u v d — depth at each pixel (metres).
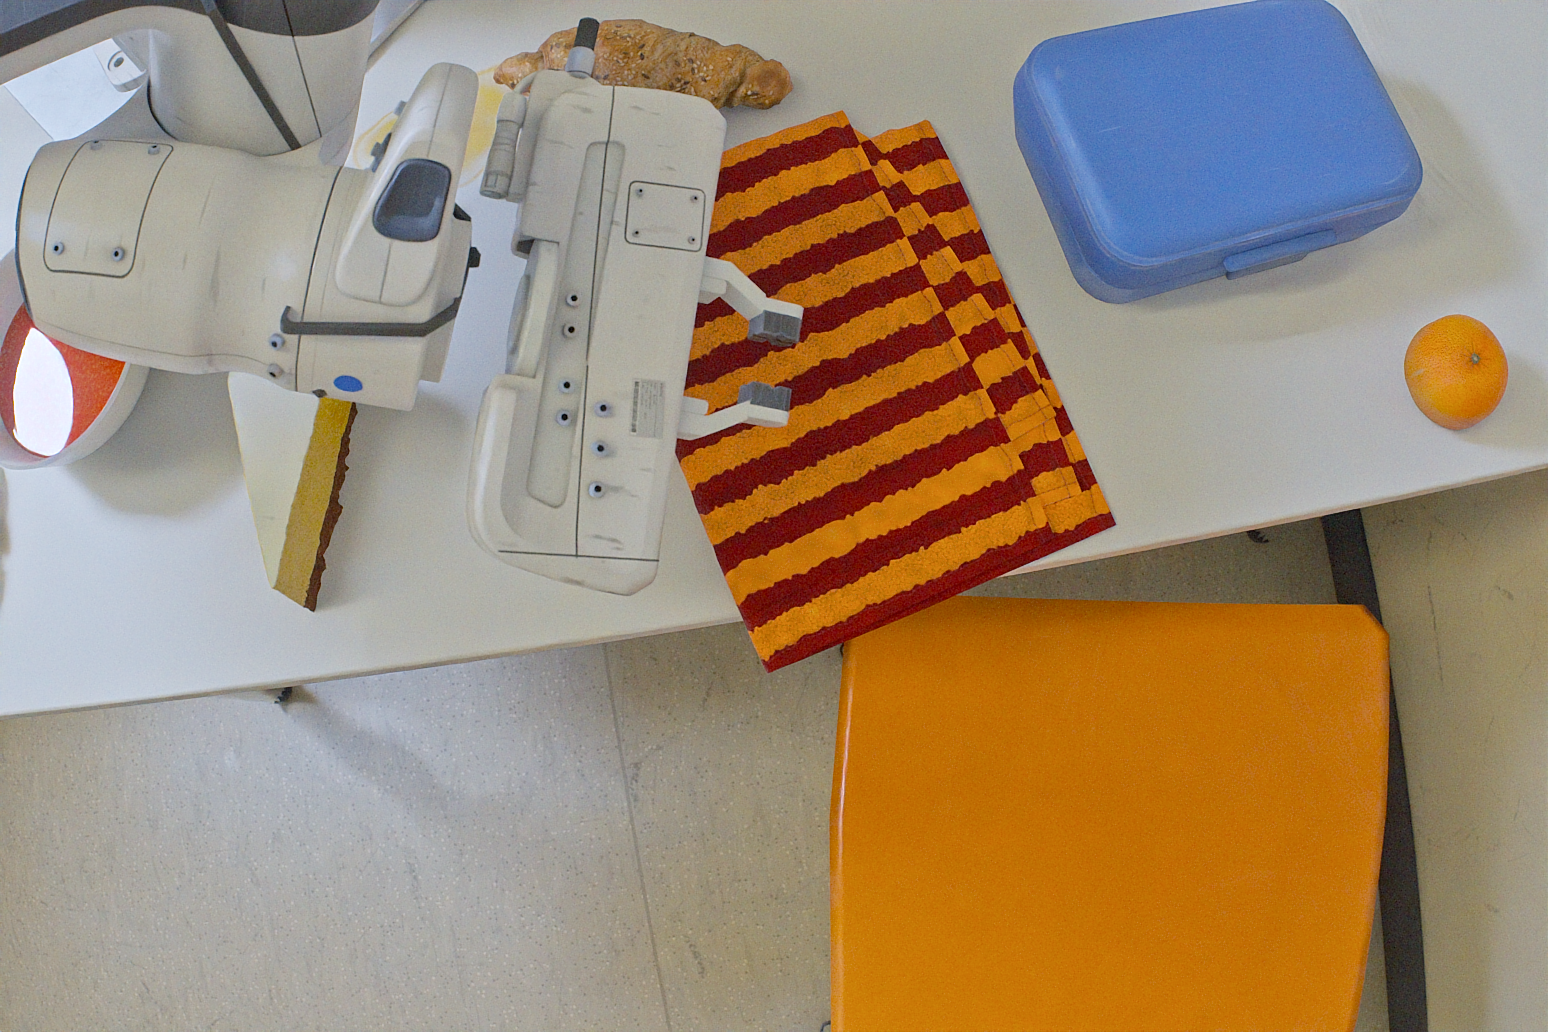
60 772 1.280
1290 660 0.834
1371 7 0.641
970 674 0.839
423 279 0.386
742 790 1.269
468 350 0.605
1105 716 0.833
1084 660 0.840
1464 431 0.586
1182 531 0.579
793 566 0.565
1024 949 0.804
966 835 0.821
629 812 1.267
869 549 0.568
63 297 0.356
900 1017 0.792
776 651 0.563
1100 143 0.541
